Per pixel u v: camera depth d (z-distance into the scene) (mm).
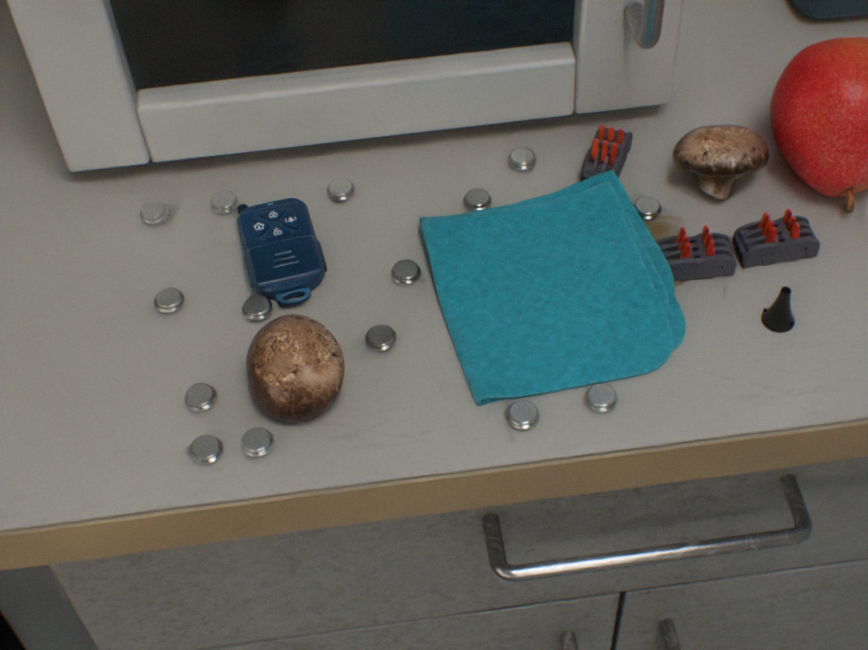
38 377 602
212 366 603
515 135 700
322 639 733
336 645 742
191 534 567
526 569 625
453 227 641
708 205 659
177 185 684
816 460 588
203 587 667
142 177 689
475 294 619
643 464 571
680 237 619
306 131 674
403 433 574
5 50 767
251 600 685
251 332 615
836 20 755
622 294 615
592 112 710
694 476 585
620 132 665
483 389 580
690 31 753
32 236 663
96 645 703
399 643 751
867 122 615
